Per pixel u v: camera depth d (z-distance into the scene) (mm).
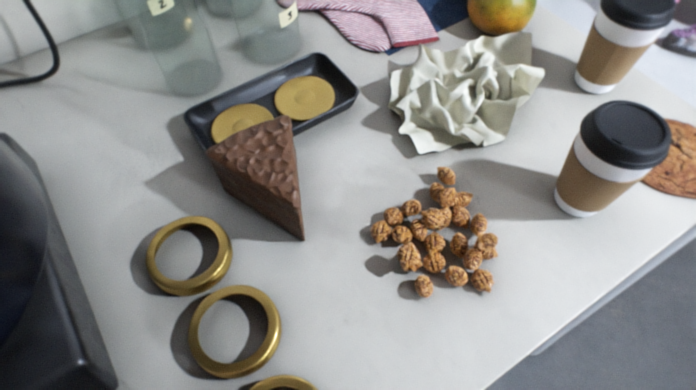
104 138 500
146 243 430
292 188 380
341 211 444
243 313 392
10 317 300
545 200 446
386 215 425
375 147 486
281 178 386
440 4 612
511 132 493
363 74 546
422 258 416
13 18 538
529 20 549
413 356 370
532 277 404
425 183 460
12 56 566
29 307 330
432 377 361
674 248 655
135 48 579
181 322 389
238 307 395
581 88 525
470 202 447
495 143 485
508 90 484
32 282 317
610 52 464
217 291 386
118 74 554
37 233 328
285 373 365
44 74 530
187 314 393
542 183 457
